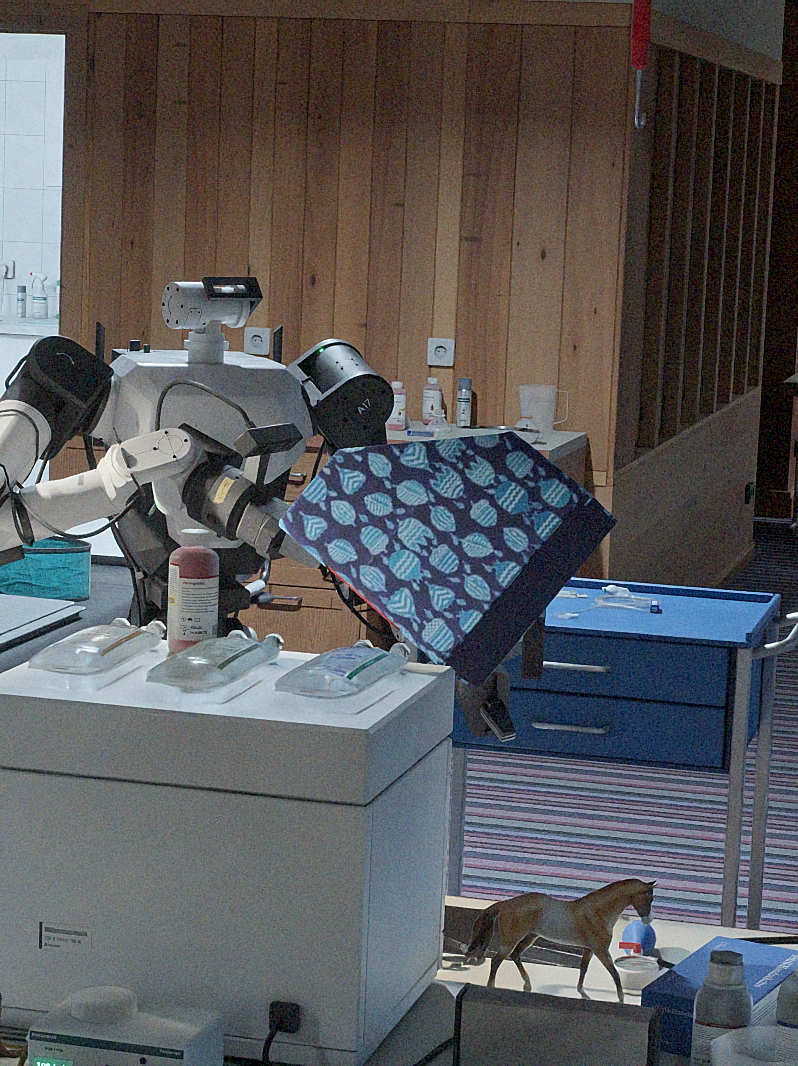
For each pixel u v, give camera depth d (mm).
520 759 7540
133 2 8204
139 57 8230
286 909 2729
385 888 2794
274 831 2722
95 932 2789
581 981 3021
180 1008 2692
